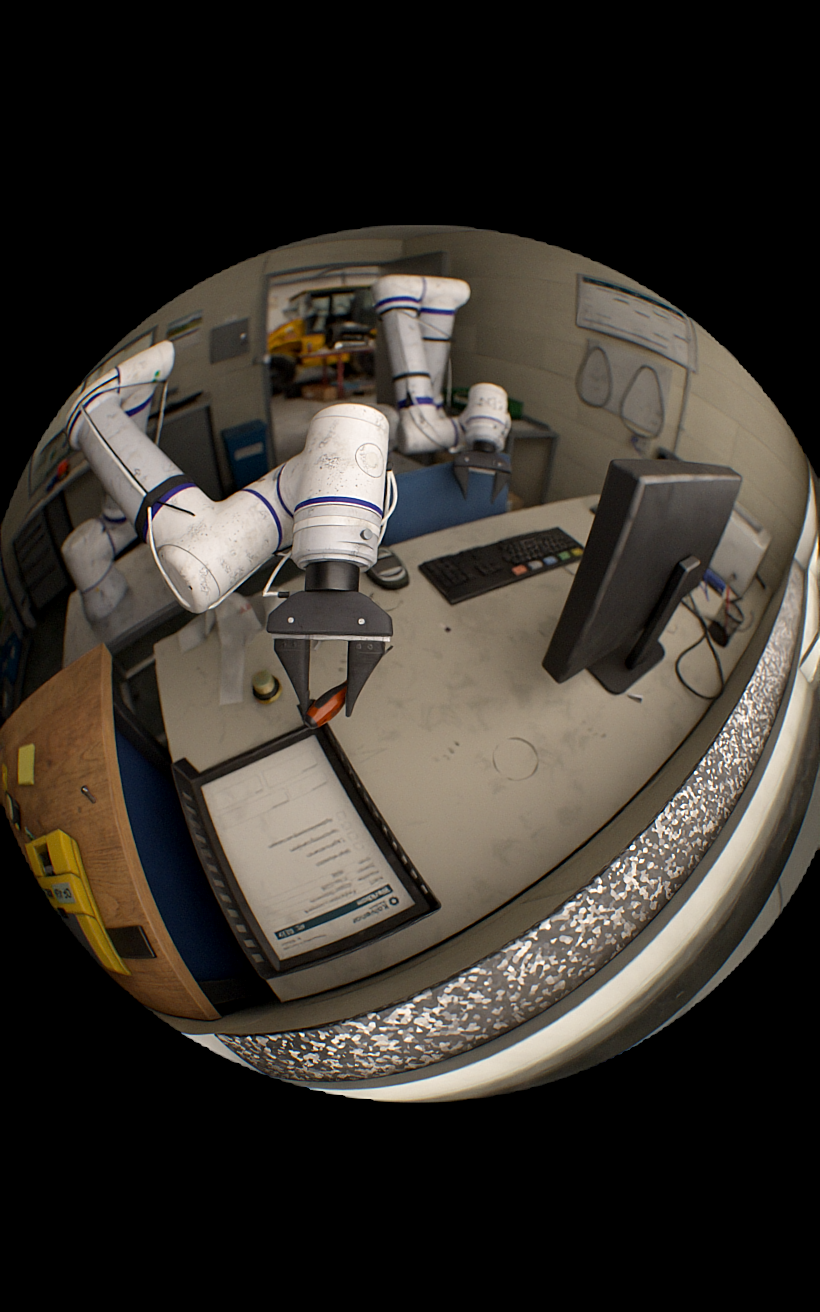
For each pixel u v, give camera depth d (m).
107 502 0.698
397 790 0.550
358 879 0.459
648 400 1.173
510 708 0.642
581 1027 0.121
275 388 5.140
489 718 0.630
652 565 0.437
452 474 0.898
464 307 1.666
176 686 0.641
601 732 0.615
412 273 1.460
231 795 0.519
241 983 0.363
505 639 0.736
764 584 1.057
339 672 0.677
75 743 0.375
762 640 0.489
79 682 0.442
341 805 0.525
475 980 0.180
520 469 2.218
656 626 0.587
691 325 0.505
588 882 0.230
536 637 0.743
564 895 0.249
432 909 0.424
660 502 0.331
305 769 0.556
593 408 1.500
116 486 0.335
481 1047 0.136
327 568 0.389
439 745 0.598
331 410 0.367
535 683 0.675
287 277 5.259
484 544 0.928
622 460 0.307
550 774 0.569
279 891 0.436
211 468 2.072
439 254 1.125
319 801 0.527
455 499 0.955
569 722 0.627
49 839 0.228
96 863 0.276
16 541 1.081
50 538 1.450
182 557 0.346
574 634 0.470
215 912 0.555
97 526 0.745
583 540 0.979
